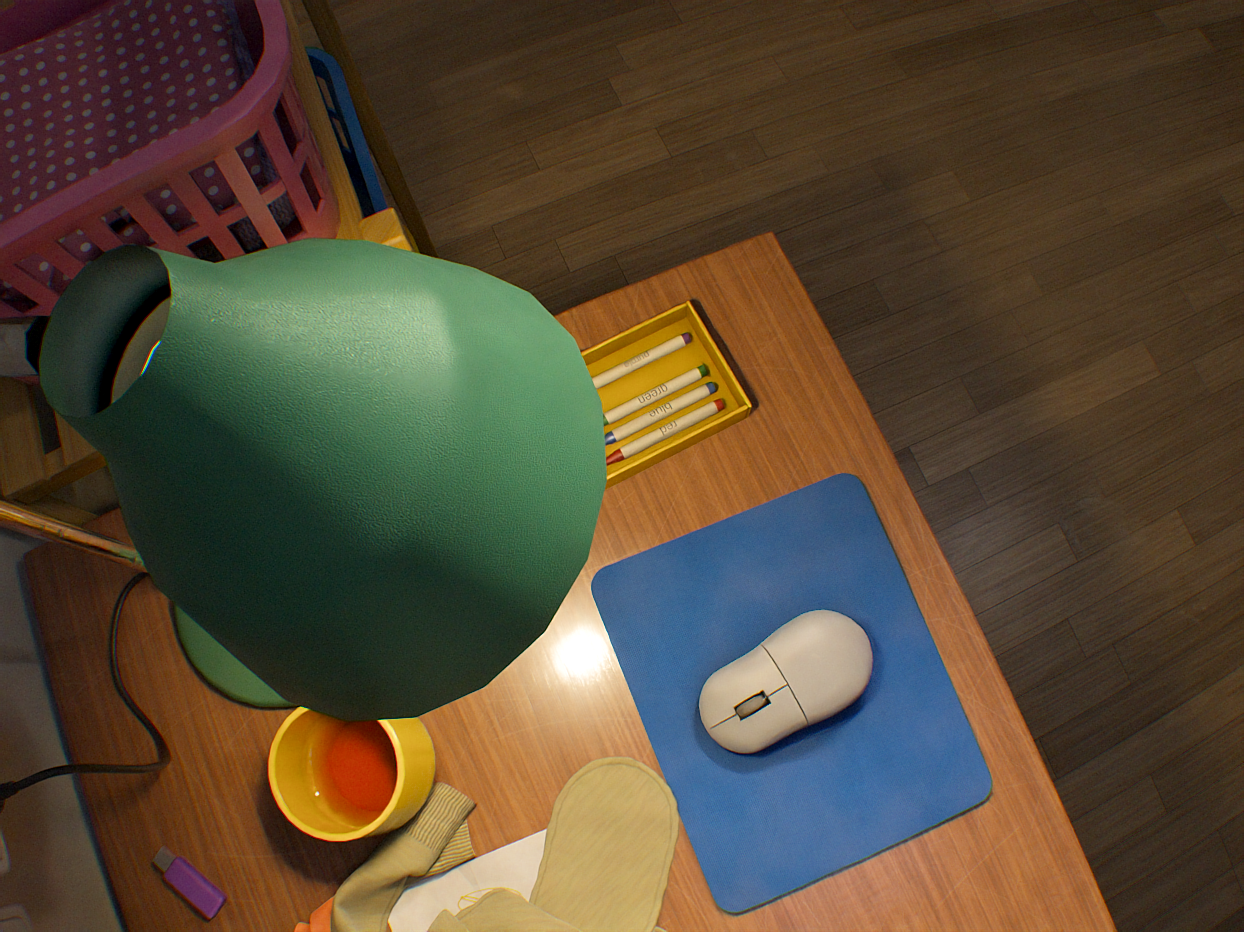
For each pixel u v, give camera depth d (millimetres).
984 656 546
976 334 1404
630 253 1442
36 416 551
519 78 1536
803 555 559
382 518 163
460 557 177
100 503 750
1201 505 1330
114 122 529
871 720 533
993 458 1352
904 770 525
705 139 1498
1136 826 1207
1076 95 1530
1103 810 1215
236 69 529
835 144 1495
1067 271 1434
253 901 510
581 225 1456
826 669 506
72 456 537
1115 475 1343
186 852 517
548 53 1550
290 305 155
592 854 516
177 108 527
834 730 532
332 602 166
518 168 1486
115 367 168
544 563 194
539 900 508
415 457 164
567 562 199
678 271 613
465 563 178
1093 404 1373
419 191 1477
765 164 1485
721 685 513
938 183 1476
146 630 553
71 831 517
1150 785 1222
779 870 511
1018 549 1315
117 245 434
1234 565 1304
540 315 216
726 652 545
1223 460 1348
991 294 1422
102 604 557
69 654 549
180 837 519
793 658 506
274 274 159
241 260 164
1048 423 1366
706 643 546
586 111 1515
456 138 1504
